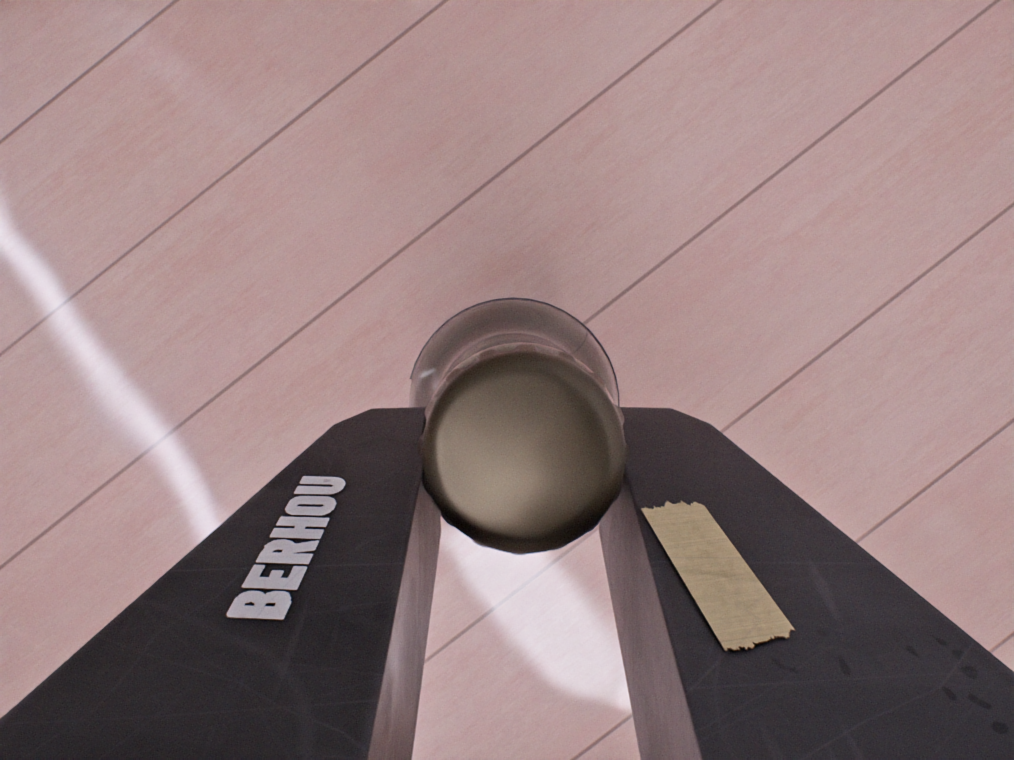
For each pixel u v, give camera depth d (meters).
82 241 0.314
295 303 0.313
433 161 0.312
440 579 0.313
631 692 0.088
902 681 0.063
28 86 0.314
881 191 0.309
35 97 0.314
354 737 0.058
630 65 0.310
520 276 0.312
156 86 0.313
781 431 0.311
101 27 0.313
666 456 0.096
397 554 0.079
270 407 0.314
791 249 0.310
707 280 0.310
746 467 0.094
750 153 0.310
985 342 0.309
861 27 0.309
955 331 0.309
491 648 0.313
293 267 0.313
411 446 0.099
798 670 0.064
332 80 0.312
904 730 0.058
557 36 0.310
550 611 0.313
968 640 0.067
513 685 0.313
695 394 0.311
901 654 0.065
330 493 0.089
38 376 0.315
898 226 0.309
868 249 0.309
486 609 0.313
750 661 0.065
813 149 0.309
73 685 0.063
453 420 0.080
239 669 0.065
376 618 0.070
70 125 0.314
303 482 0.091
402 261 0.312
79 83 0.314
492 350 0.084
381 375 0.313
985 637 0.310
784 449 0.311
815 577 0.075
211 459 0.314
